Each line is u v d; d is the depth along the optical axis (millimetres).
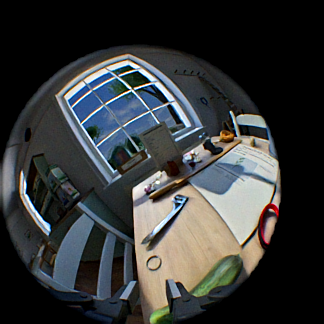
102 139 803
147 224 229
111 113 697
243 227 59
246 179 101
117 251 809
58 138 602
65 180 634
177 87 477
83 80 361
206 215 143
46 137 543
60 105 411
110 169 925
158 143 371
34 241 999
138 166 781
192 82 410
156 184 387
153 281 91
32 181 644
